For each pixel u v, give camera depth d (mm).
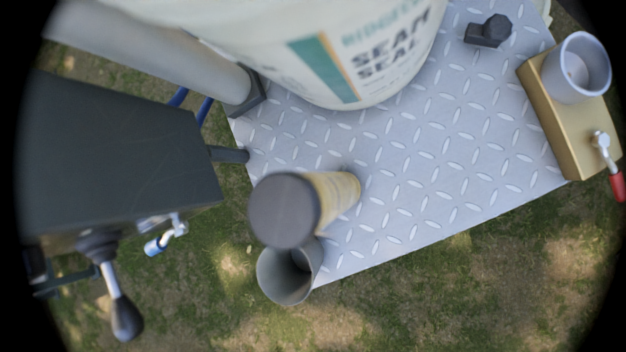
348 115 414
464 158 369
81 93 218
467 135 367
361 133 409
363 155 408
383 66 252
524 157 346
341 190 273
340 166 418
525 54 343
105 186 211
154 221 286
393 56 239
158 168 274
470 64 365
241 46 175
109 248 240
